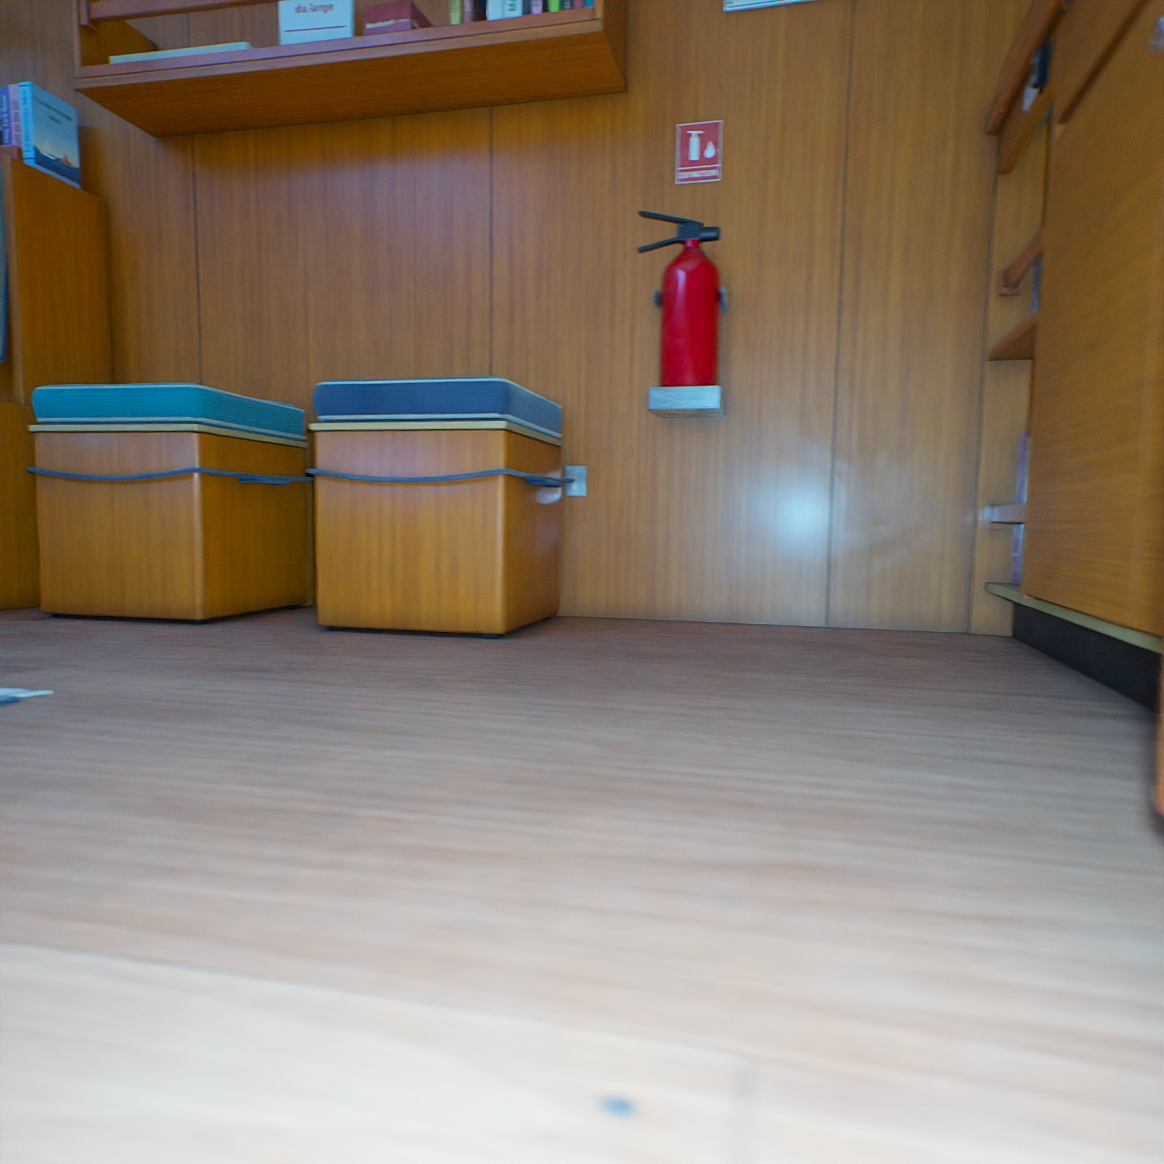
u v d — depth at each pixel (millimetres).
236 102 1705
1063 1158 272
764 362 1608
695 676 1080
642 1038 327
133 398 1499
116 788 615
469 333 1742
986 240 1505
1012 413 1495
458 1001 350
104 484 1532
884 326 1554
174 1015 340
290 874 470
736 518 1641
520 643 1342
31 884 458
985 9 1482
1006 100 1370
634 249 1651
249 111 1740
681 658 1219
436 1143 272
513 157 1694
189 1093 295
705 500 1652
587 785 632
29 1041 324
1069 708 929
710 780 648
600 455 1695
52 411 1543
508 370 1728
